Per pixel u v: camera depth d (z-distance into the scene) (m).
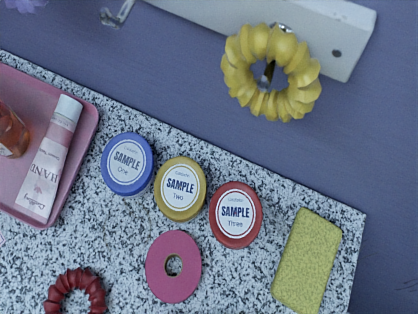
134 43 0.480
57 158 0.581
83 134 0.619
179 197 0.552
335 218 0.579
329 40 0.314
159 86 0.543
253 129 0.527
